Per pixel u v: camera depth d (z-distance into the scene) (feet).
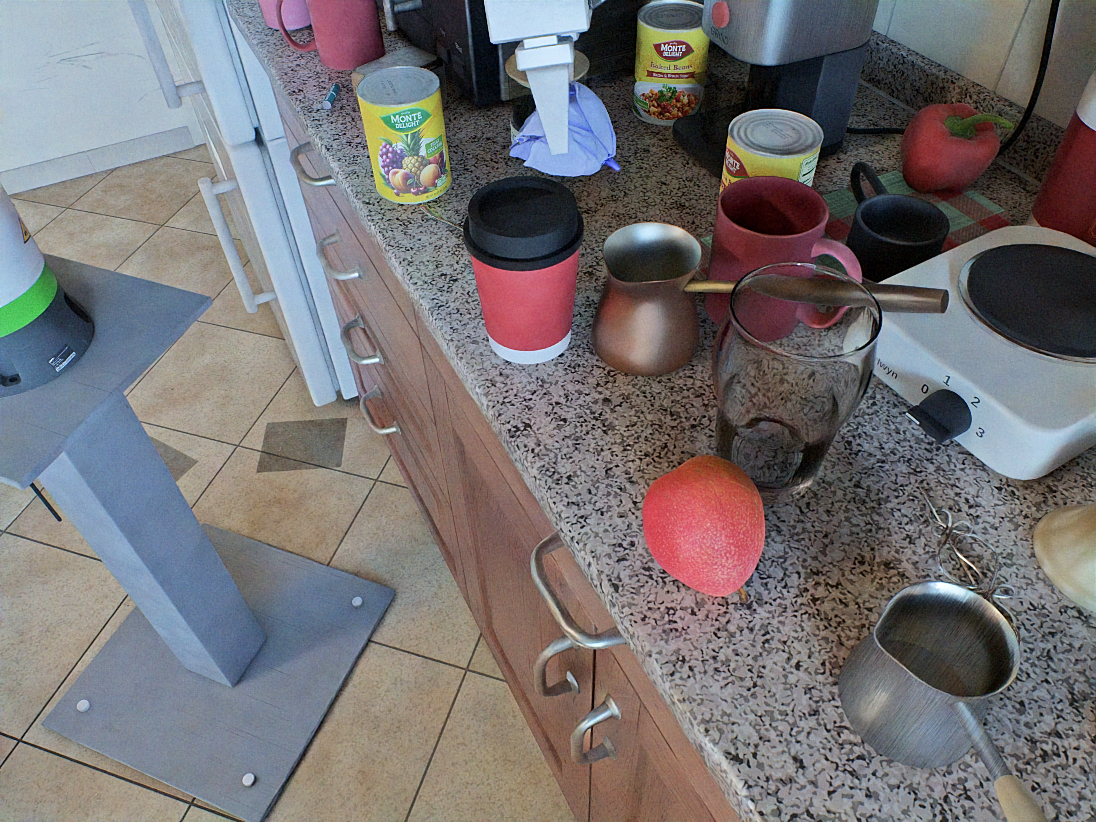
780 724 1.474
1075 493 1.796
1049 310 1.873
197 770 4.305
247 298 5.181
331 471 5.691
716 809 1.861
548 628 2.893
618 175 2.708
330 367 5.764
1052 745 1.436
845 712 1.469
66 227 7.787
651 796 2.435
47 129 8.007
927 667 1.528
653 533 1.572
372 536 5.317
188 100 8.430
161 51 4.061
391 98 2.415
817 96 2.540
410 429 4.115
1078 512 1.666
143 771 4.311
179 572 3.899
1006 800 1.113
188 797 4.254
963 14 2.676
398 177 2.560
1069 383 1.758
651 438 1.936
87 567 5.218
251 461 5.772
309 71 3.287
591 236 2.484
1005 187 2.599
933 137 2.410
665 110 2.875
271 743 4.390
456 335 2.200
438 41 3.025
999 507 1.777
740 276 2.031
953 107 2.484
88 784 4.312
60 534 5.396
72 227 7.784
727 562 1.530
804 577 1.674
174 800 4.245
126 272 7.286
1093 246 2.081
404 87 2.459
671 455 1.900
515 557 2.910
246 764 4.319
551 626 2.853
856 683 1.435
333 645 4.763
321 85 3.202
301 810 4.195
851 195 2.585
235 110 4.287
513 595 3.212
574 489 1.841
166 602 3.932
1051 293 1.918
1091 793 1.381
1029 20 2.488
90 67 7.832
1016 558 1.690
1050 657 1.544
